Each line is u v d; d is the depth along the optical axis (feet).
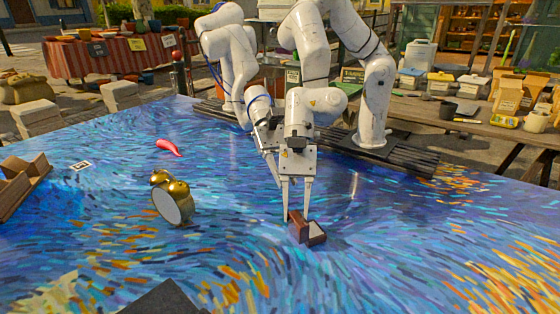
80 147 3.767
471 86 5.766
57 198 2.795
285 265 2.071
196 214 2.571
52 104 7.306
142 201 2.743
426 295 1.849
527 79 5.284
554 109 4.816
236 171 3.206
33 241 2.294
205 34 2.884
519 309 1.755
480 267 2.035
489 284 1.913
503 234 2.316
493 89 5.612
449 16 24.181
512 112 5.029
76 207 2.670
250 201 2.730
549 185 7.441
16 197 2.678
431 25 20.021
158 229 2.406
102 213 2.592
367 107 3.183
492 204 2.653
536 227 2.381
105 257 2.147
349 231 2.366
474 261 2.082
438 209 2.600
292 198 2.765
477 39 9.764
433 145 9.522
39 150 3.702
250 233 2.357
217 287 1.917
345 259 2.113
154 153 3.600
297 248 2.211
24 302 1.825
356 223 2.450
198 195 2.820
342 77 6.845
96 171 3.232
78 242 2.282
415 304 1.795
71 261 2.115
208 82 15.507
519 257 2.108
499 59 22.548
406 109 5.396
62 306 1.801
